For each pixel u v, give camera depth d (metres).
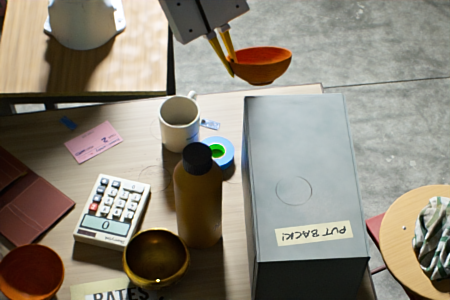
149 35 1.982
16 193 1.650
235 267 1.611
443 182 2.846
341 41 3.107
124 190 1.653
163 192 1.677
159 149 1.724
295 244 1.387
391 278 2.661
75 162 1.694
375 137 2.912
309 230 1.400
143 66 1.936
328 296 1.511
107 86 1.902
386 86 3.022
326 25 3.139
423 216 1.955
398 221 2.014
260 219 1.404
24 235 1.598
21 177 1.663
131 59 1.944
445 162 2.886
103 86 1.901
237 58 1.642
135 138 1.732
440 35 3.162
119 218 1.617
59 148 1.707
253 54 1.658
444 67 3.088
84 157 1.700
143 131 1.742
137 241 1.583
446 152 2.906
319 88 1.830
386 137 2.915
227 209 1.670
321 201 1.430
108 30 1.948
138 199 1.638
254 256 1.419
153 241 1.598
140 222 1.641
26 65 1.915
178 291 1.579
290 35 3.102
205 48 3.042
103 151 1.711
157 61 1.946
